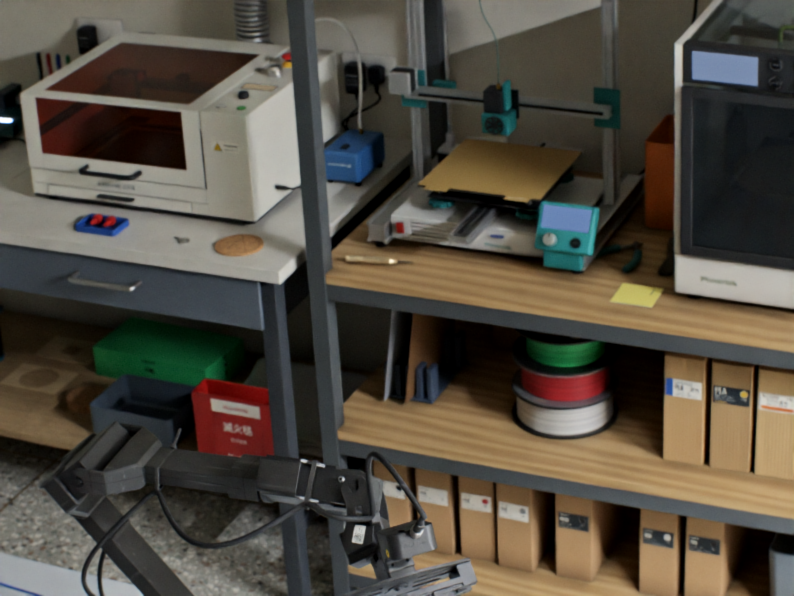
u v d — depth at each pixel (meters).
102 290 3.605
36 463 4.340
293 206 3.660
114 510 2.071
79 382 4.216
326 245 3.415
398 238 3.510
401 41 3.862
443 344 3.753
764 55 3.004
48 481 2.001
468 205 3.514
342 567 3.703
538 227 3.343
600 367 3.448
